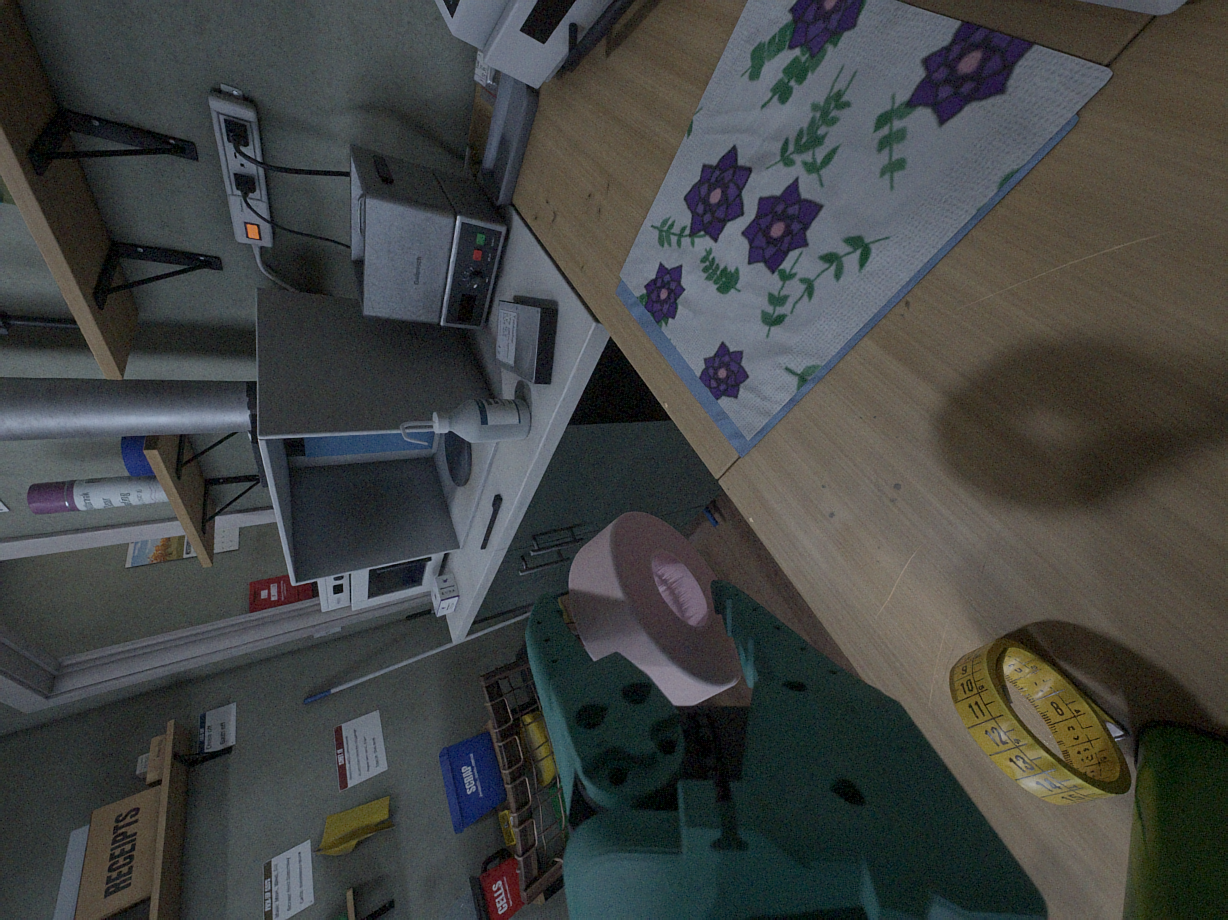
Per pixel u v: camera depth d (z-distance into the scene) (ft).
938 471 0.739
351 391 2.085
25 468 2.832
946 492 0.733
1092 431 0.590
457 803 5.488
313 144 2.228
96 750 5.205
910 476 0.775
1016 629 0.673
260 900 4.946
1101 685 0.603
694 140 1.105
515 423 2.029
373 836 5.655
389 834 5.727
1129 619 0.577
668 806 0.218
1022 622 0.666
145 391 2.241
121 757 5.247
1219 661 0.521
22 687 4.431
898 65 0.731
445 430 1.906
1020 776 0.532
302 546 2.822
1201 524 0.523
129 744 5.343
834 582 0.908
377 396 2.131
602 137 1.432
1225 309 0.497
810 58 0.847
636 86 1.276
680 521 4.319
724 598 0.446
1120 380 0.566
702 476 3.580
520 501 2.355
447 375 2.456
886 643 0.833
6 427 1.984
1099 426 0.584
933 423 0.739
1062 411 0.612
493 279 2.230
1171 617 0.548
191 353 2.739
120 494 2.769
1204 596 0.526
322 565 2.793
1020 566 0.663
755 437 1.035
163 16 1.730
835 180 0.831
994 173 0.644
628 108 1.314
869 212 0.786
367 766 6.088
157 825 4.571
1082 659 0.616
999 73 0.630
